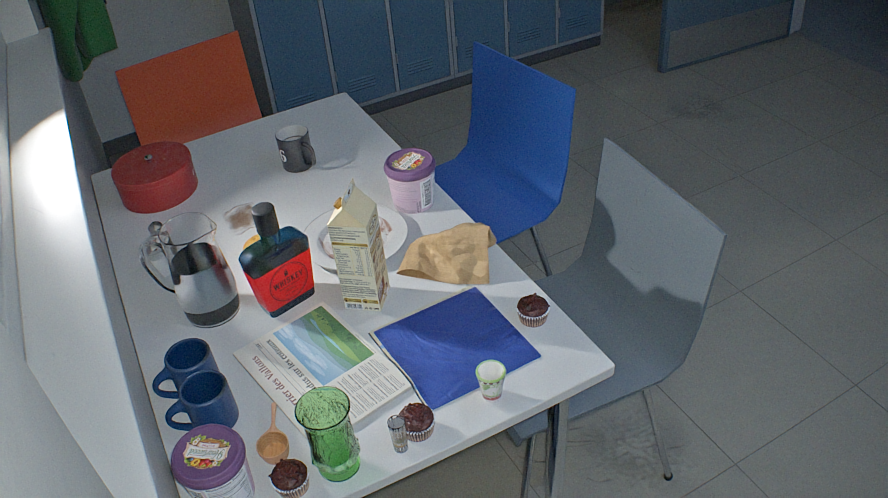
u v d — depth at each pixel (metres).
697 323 1.573
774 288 2.457
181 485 1.176
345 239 1.359
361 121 2.049
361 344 1.385
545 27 3.753
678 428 2.059
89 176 1.943
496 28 3.620
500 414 1.246
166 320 1.487
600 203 1.824
